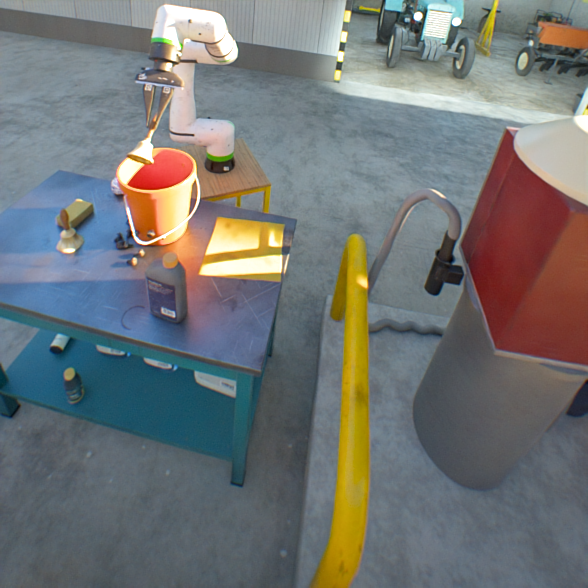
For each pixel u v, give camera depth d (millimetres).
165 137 3501
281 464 1355
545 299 845
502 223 1023
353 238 1511
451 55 6269
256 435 1434
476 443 1145
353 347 1068
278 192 2926
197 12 1168
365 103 4837
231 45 1449
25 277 1074
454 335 1202
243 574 1086
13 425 1359
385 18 7483
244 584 1067
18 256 1139
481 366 1073
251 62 5537
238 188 1665
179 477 1286
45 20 5817
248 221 1416
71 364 1424
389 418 1425
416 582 1022
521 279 880
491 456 1139
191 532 1159
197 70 5293
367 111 4603
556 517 1181
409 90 5495
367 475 805
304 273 2220
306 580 1007
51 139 3238
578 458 1345
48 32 5895
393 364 1629
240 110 4232
